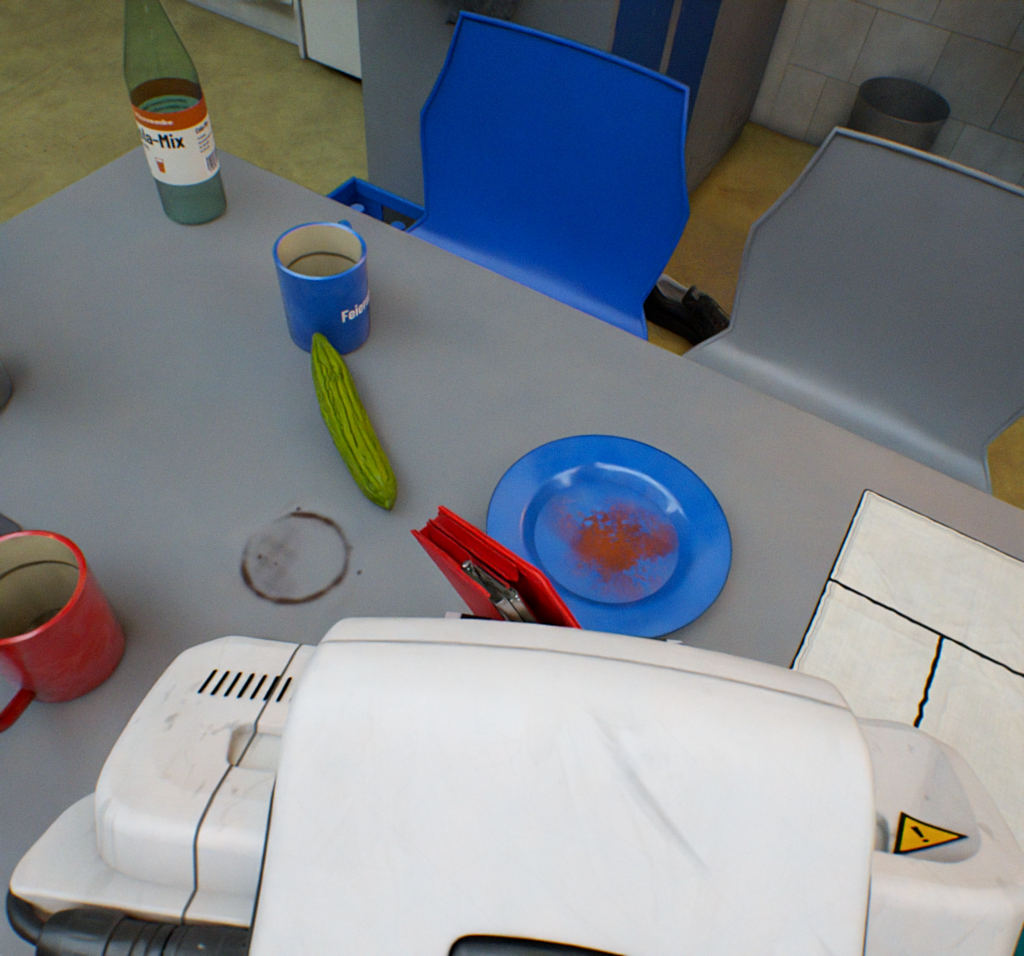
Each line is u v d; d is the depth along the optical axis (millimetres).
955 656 643
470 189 1258
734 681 91
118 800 162
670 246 1142
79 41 2535
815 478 745
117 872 162
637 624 619
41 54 2471
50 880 159
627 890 84
